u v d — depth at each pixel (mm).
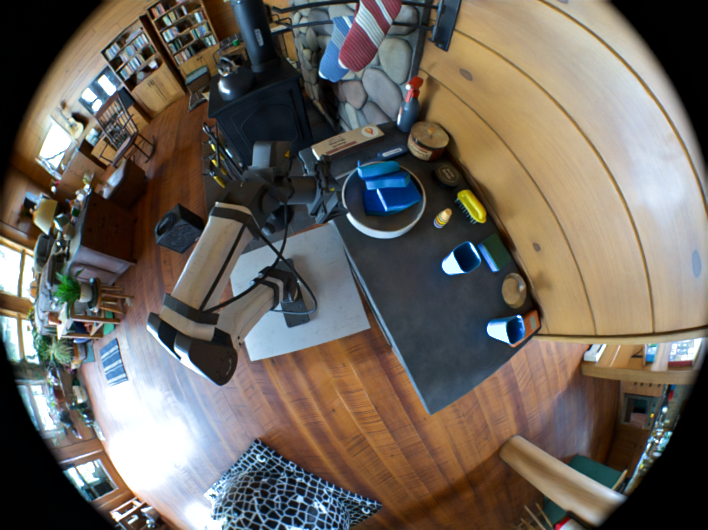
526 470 523
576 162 217
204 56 1602
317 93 1348
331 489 806
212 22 1181
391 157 580
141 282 1221
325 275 594
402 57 424
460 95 406
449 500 760
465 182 581
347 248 530
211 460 854
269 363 1106
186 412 965
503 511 577
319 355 1124
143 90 1320
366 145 602
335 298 578
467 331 473
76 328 707
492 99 327
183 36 1090
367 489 850
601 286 234
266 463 841
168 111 1909
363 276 511
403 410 1030
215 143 609
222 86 590
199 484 728
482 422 970
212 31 1265
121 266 1116
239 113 747
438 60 378
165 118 1852
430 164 596
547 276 408
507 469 798
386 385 1076
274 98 772
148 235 1333
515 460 673
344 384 1080
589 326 278
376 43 295
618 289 185
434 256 522
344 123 1231
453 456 907
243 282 589
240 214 239
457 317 483
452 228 542
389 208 499
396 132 631
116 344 1039
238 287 585
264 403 1035
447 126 531
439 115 531
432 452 931
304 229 1313
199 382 1045
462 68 335
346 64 341
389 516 740
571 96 147
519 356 1080
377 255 524
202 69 1587
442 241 532
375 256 523
